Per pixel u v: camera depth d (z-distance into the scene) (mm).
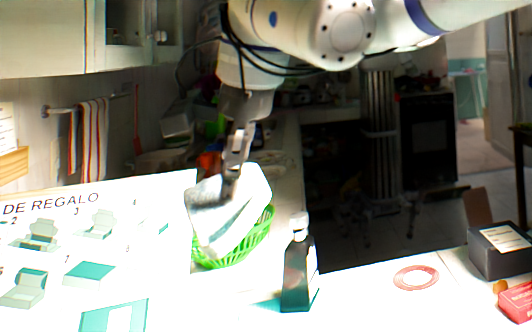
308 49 467
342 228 3134
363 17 507
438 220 3389
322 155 3785
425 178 3815
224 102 594
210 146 1984
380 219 3462
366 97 3134
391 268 1001
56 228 802
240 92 590
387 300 877
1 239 772
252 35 571
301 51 482
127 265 800
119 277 788
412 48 657
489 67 5520
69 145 1285
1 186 956
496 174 4457
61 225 806
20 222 792
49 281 759
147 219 847
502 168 4651
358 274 981
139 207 854
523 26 4796
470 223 2741
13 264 759
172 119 541
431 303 860
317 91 3928
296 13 479
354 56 507
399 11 571
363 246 3015
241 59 561
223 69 586
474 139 6047
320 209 3485
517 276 942
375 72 3131
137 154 1960
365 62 3098
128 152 1857
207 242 576
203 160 1777
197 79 3199
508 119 4957
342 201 3637
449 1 520
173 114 546
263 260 1067
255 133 2259
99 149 1395
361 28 507
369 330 784
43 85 1245
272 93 624
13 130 1032
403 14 568
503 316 810
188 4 2988
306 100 3830
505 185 4114
